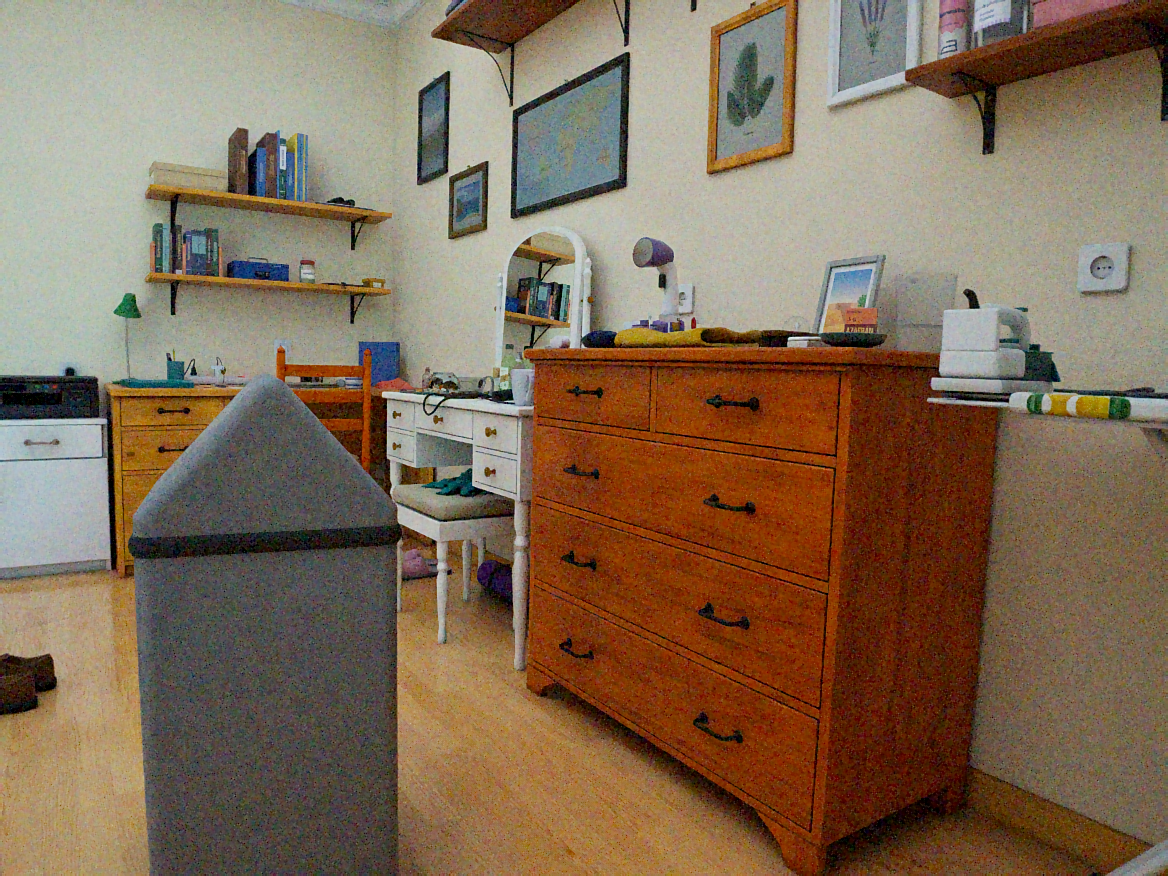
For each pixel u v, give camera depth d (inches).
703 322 79.70
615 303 101.41
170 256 143.15
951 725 60.08
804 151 75.31
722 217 84.88
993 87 59.16
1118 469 53.20
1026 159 57.77
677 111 90.40
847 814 53.60
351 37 157.45
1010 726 59.87
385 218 156.56
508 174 124.02
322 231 158.03
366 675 47.71
